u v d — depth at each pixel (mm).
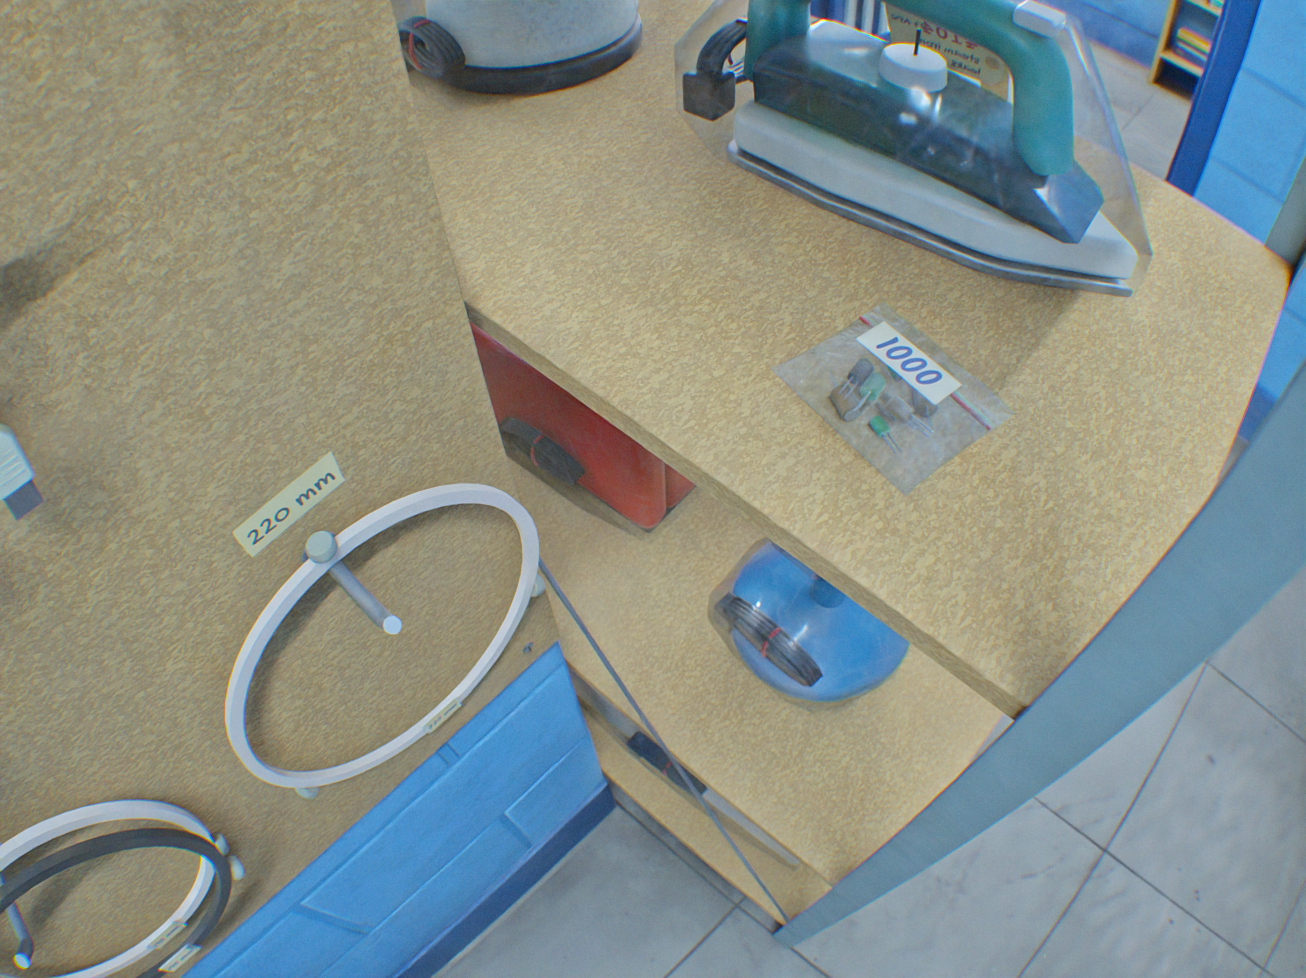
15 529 250
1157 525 326
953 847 403
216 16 209
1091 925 1023
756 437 361
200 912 484
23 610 269
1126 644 216
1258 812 1076
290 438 343
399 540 443
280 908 606
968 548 326
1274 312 400
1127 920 1017
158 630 337
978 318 397
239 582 364
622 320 403
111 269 234
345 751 520
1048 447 352
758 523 348
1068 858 1089
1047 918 1040
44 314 221
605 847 1156
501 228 448
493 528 507
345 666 468
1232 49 1049
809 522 336
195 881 440
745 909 1094
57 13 167
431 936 948
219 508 331
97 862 374
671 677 776
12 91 170
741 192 457
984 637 304
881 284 411
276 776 441
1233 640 1258
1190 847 1066
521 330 402
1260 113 1063
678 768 733
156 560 317
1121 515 330
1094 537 325
